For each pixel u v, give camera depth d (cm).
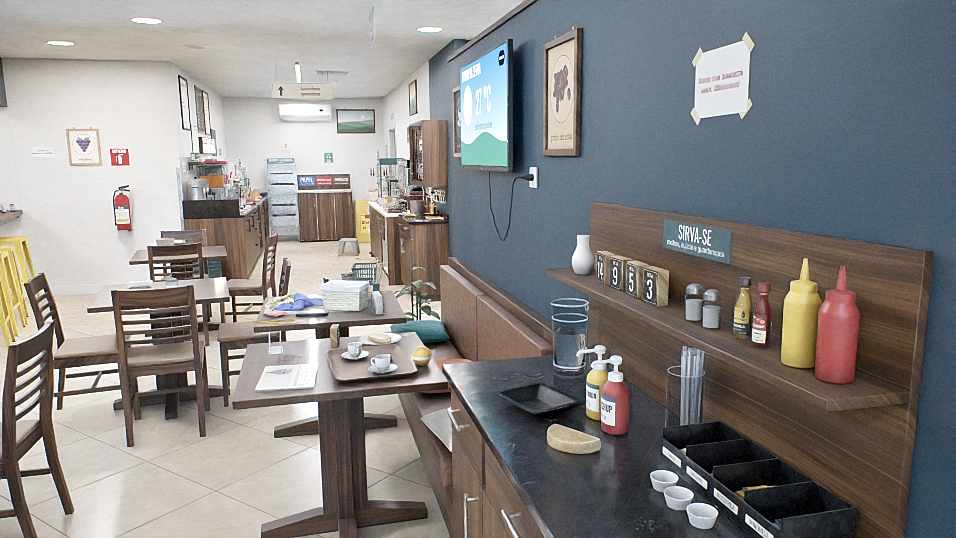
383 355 270.7
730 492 125.5
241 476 346.5
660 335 183.7
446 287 435.0
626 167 202.9
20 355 265.8
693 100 165.9
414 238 742.7
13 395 263.8
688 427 151.6
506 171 300.1
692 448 141.0
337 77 986.4
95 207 812.8
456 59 423.3
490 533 179.2
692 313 151.9
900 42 107.5
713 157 158.9
